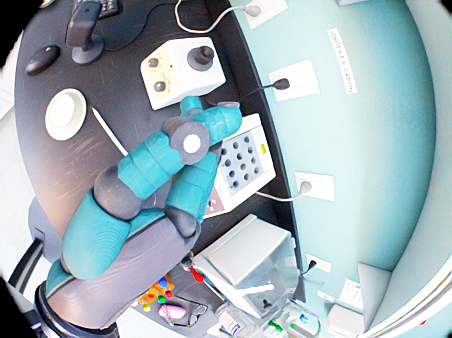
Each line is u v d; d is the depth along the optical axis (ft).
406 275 0.532
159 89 0.851
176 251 0.187
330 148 1.158
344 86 0.836
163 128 0.195
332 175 1.253
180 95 0.938
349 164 1.084
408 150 0.664
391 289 0.714
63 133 0.597
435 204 0.418
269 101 1.378
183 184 0.219
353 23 0.526
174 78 0.845
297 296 3.053
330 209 1.423
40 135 0.472
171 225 0.185
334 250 1.603
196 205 0.217
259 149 1.384
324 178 1.313
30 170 0.426
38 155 0.478
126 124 0.944
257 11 0.848
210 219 1.483
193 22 1.077
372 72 0.639
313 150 1.292
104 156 0.867
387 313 0.481
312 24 0.717
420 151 0.589
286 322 3.287
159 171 0.171
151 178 0.167
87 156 0.778
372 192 1.006
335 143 1.104
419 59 0.341
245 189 1.332
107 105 0.822
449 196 0.266
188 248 0.204
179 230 0.194
